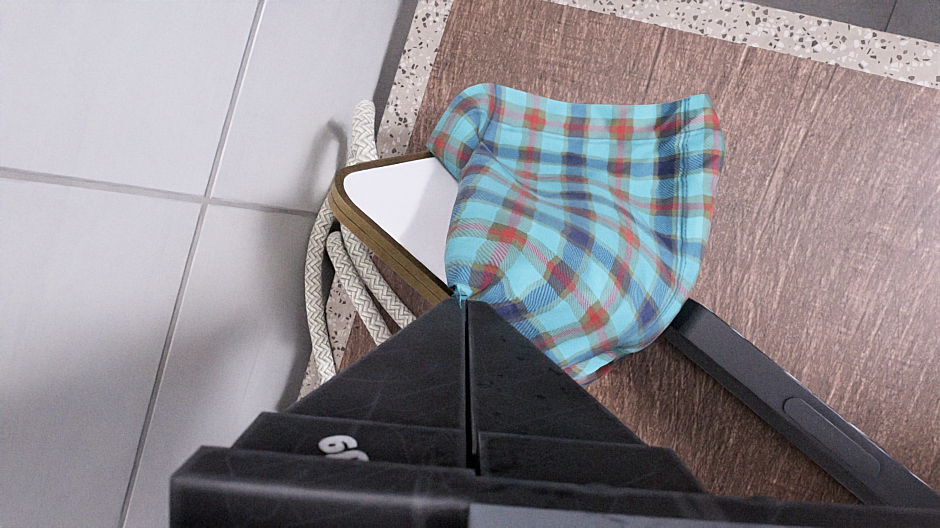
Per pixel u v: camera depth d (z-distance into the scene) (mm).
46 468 214
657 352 291
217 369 302
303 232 339
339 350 344
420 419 66
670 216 259
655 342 291
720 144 263
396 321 319
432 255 198
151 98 205
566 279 172
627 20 293
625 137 291
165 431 277
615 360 292
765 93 275
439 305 124
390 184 224
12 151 164
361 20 320
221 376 307
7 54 154
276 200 301
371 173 223
